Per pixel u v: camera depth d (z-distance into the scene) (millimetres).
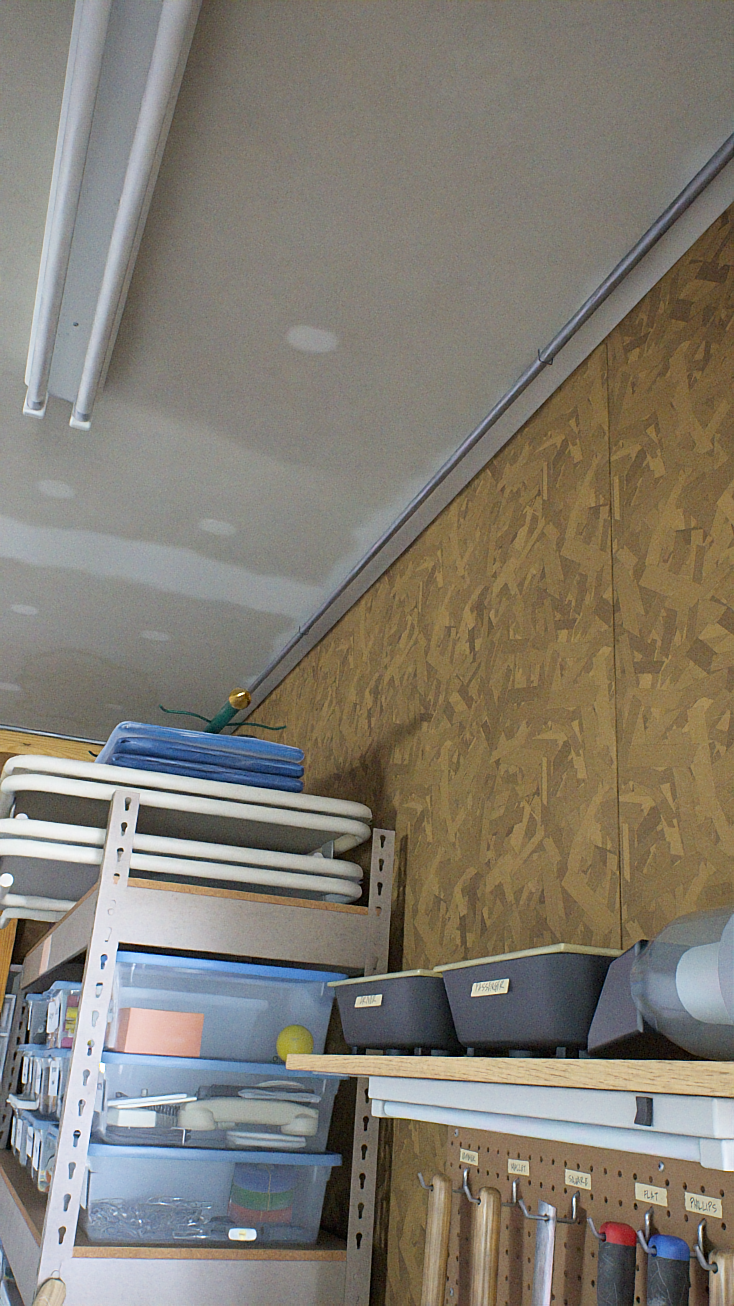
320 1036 1663
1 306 1467
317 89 1111
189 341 1511
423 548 1960
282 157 1196
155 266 1373
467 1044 1043
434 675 1789
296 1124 1583
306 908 1654
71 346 1469
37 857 1595
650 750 1157
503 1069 859
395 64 1077
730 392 1145
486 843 1486
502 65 1071
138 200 1163
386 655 2040
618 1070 715
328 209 1264
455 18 1027
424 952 1612
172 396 1638
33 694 3038
